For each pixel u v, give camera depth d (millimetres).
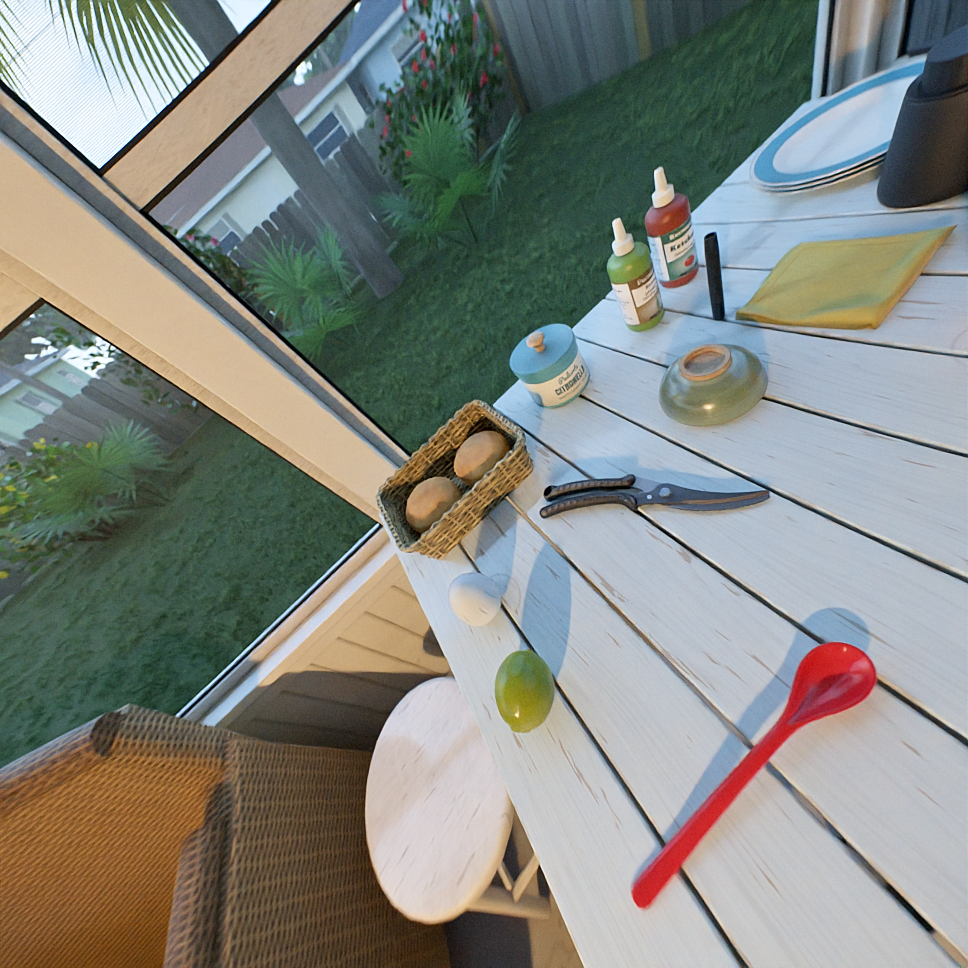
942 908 234
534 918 866
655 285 581
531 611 462
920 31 939
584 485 504
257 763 731
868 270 476
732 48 2918
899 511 337
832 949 245
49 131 428
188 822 725
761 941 259
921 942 232
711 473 439
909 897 242
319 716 1021
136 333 493
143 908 795
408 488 676
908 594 307
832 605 325
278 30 463
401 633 1015
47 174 417
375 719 1144
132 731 637
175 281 489
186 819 720
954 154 448
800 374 450
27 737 2698
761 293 539
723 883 277
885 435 374
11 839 612
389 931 736
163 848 734
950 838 245
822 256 522
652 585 406
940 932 231
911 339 411
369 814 712
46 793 596
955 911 232
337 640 918
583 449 559
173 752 660
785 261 548
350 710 1070
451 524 549
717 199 724
